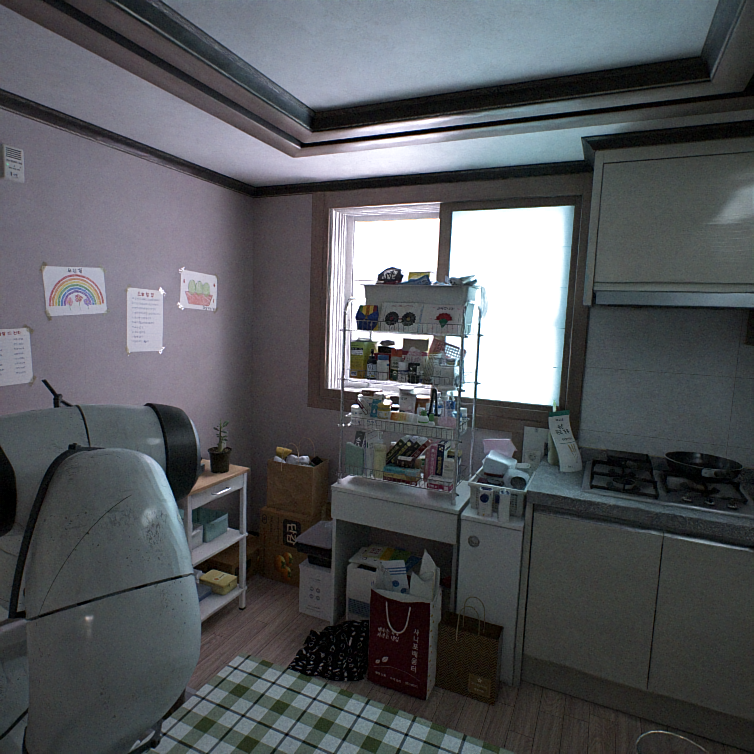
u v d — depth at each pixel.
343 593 2.575
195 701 1.056
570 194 2.388
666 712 1.950
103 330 2.278
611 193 2.051
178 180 2.594
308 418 3.115
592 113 1.786
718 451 2.246
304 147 2.262
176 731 0.979
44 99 1.862
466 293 2.217
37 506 0.351
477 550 2.123
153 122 2.053
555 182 2.409
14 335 1.937
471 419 2.677
